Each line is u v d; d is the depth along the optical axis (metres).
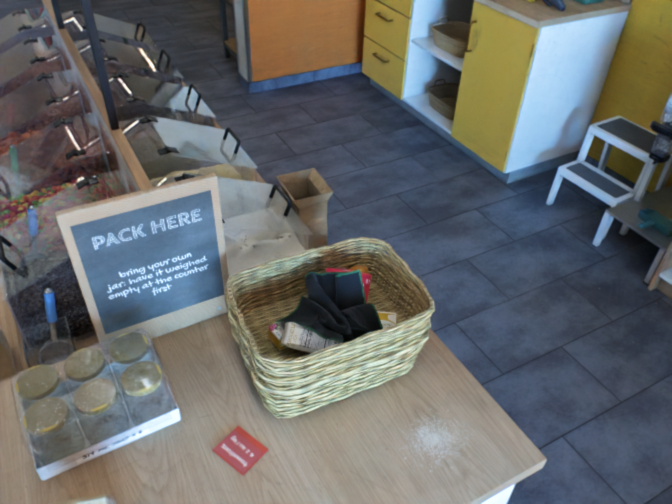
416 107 3.695
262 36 3.832
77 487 0.939
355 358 1.001
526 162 3.185
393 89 3.831
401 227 2.901
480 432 1.039
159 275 1.099
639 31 2.862
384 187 3.173
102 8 5.297
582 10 2.753
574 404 2.115
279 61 3.997
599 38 2.887
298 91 4.072
